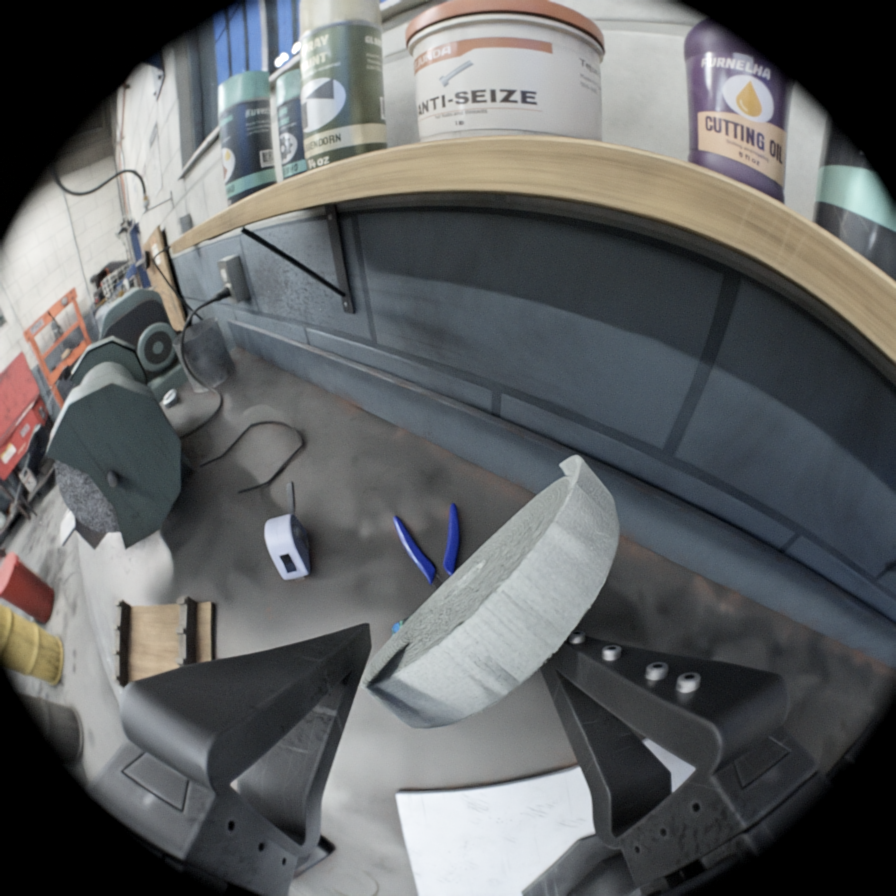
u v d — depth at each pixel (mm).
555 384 345
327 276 445
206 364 634
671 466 313
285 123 169
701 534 302
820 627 213
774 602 266
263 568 370
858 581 164
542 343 323
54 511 1403
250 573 364
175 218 667
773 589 261
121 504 282
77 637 769
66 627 771
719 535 286
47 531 1235
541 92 77
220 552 382
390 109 213
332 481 466
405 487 455
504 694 64
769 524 257
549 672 81
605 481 350
